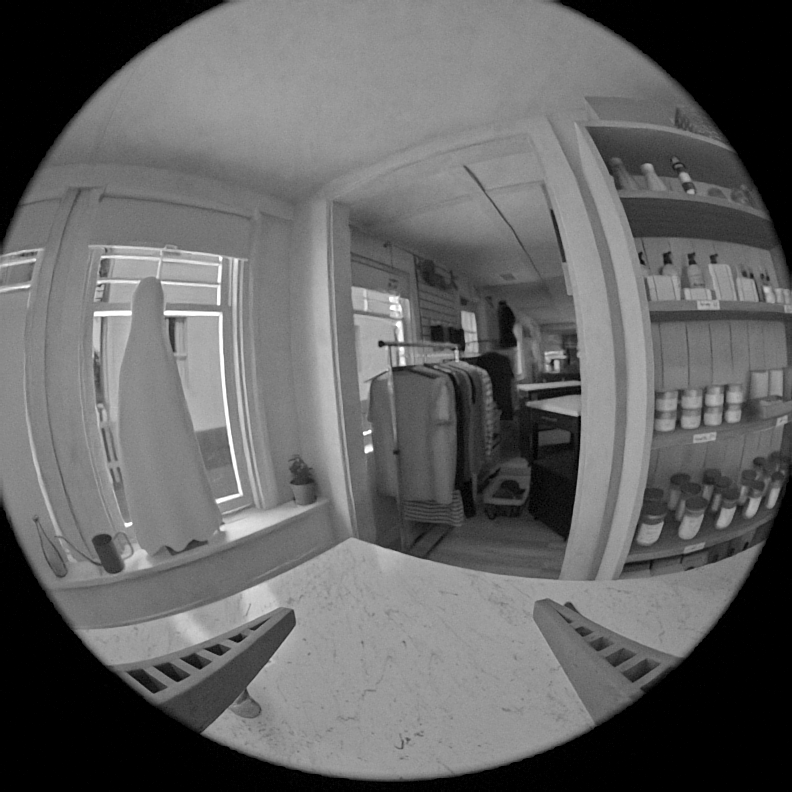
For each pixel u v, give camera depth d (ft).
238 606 1.639
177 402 2.903
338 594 1.969
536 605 0.217
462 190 5.009
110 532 2.012
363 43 1.441
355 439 4.537
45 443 1.447
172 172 2.748
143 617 1.667
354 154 3.586
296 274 4.759
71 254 1.742
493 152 3.072
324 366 4.415
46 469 1.380
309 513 4.235
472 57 1.610
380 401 5.606
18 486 0.828
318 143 3.194
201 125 2.104
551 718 0.414
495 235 7.268
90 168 1.485
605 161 1.853
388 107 2.588
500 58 1.541
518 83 1.912
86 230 1.838
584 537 2.547
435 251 8.529
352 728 0.599
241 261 4.066
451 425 5.085
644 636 0.687
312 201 4.517
